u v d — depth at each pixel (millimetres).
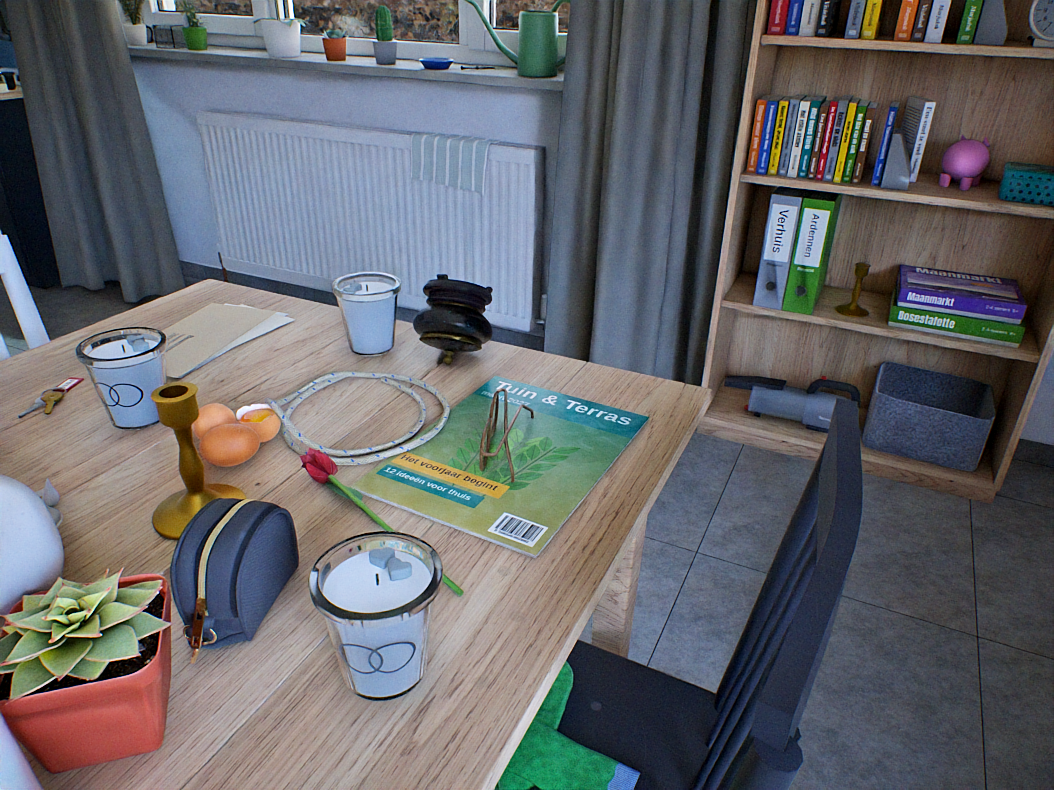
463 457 817
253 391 945
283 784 488
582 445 844
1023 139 1894
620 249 2126
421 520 728
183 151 3145
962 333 1915
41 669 454
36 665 457
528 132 2474
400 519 729
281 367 1004
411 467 798
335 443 846
